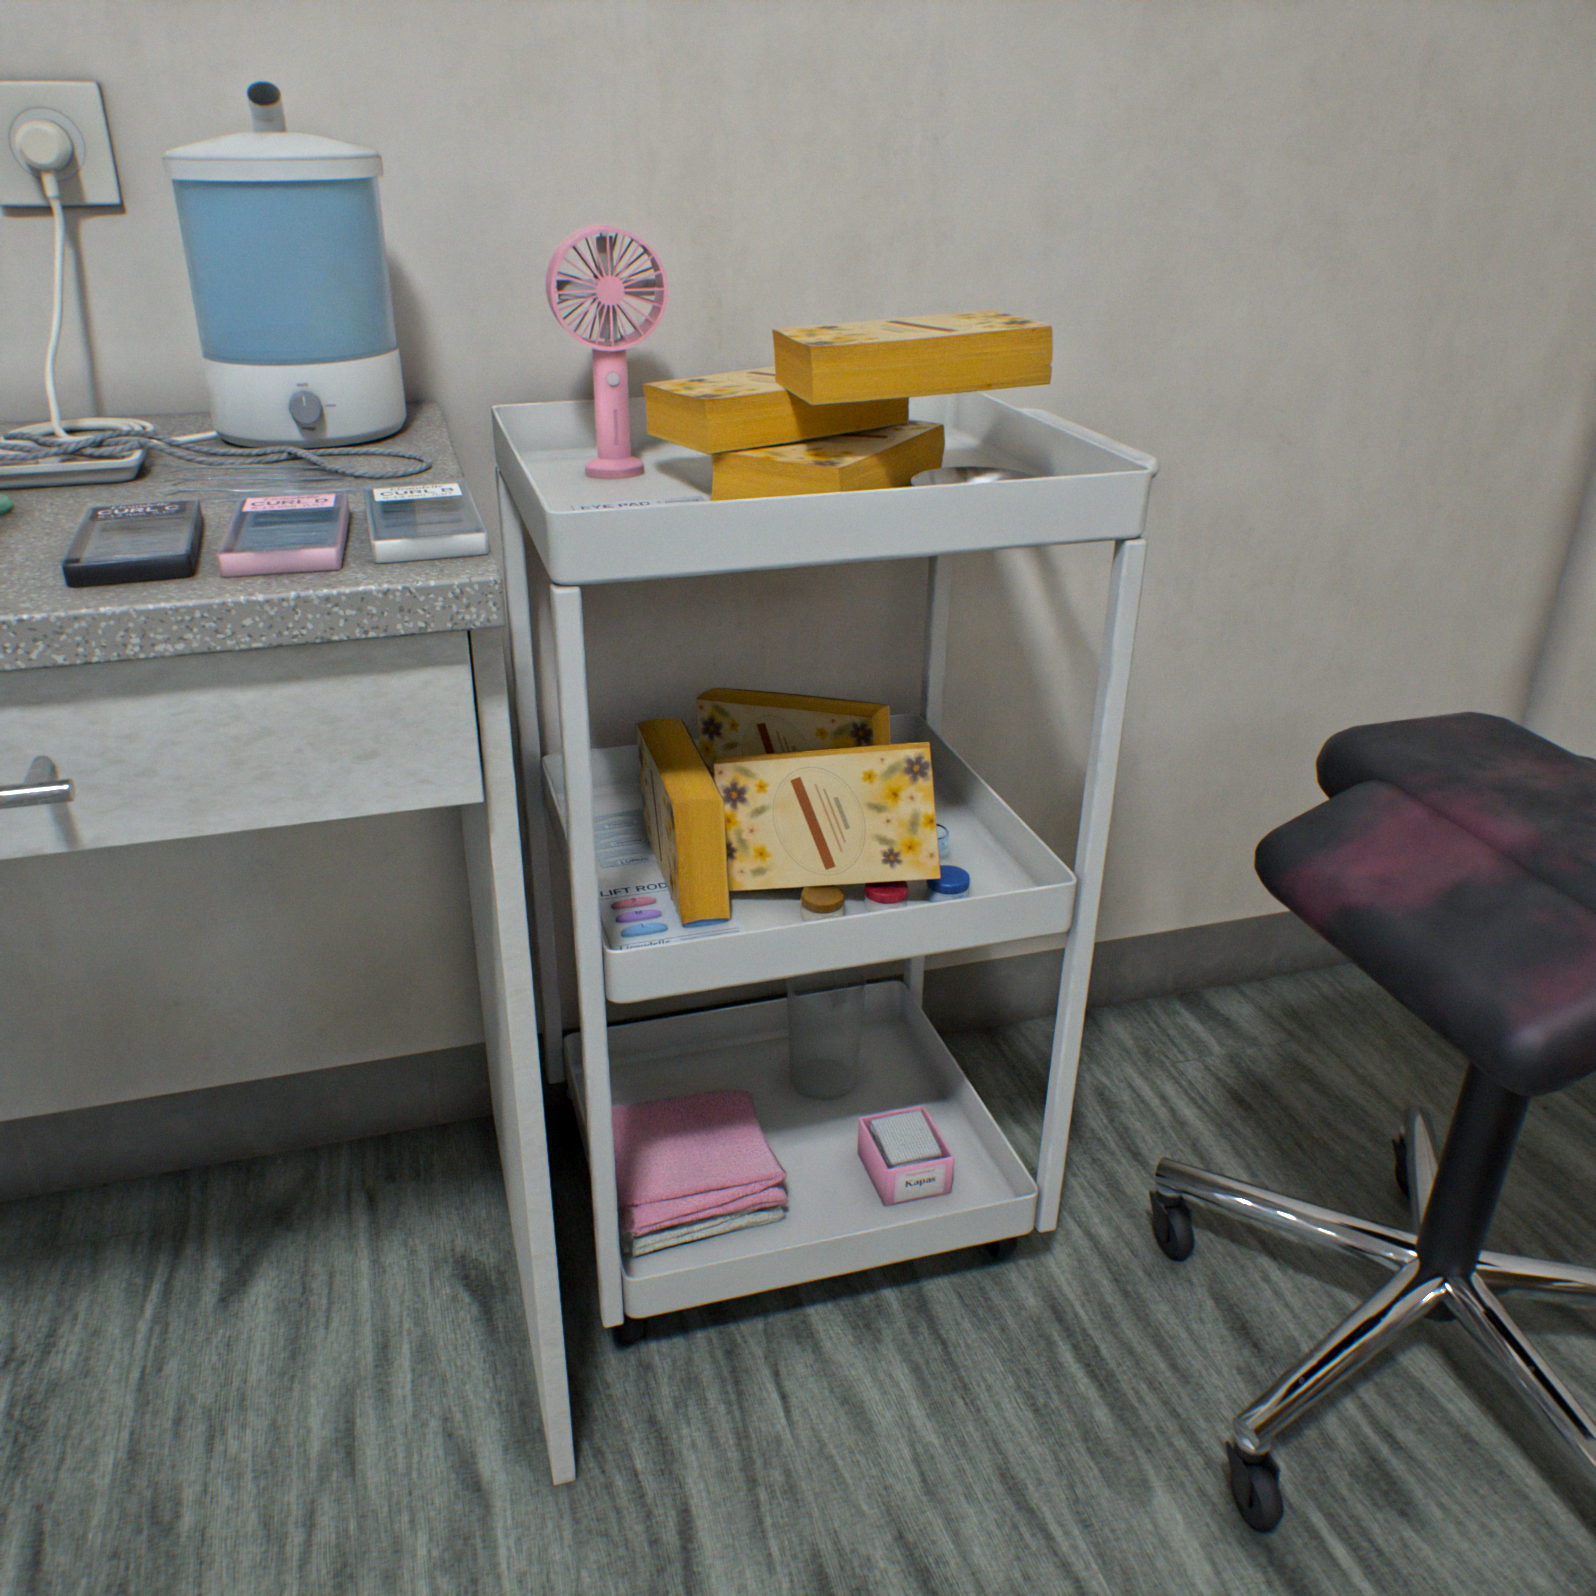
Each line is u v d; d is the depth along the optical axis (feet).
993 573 4.513
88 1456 3.670
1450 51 4.159
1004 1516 3.519
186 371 3.595
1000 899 3.491
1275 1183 4.609
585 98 3.571
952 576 4.476
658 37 3.556
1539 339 4.696
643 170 3.685
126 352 3.537
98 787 2.401
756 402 3.267
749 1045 4.892
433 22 3.405
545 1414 3.563
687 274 3.834
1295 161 4.177
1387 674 5.160
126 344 3.529
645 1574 3.378
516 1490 3.582
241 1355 3.967
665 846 3.700
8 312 3.427
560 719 2.966
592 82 3.559
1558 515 5.052
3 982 4.193
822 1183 4.267
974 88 3.827
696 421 3.271
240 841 4.203
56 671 2.296
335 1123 4.748
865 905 3.692
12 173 3.279
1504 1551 3.436
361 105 3.440
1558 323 4.689
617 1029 4.748
